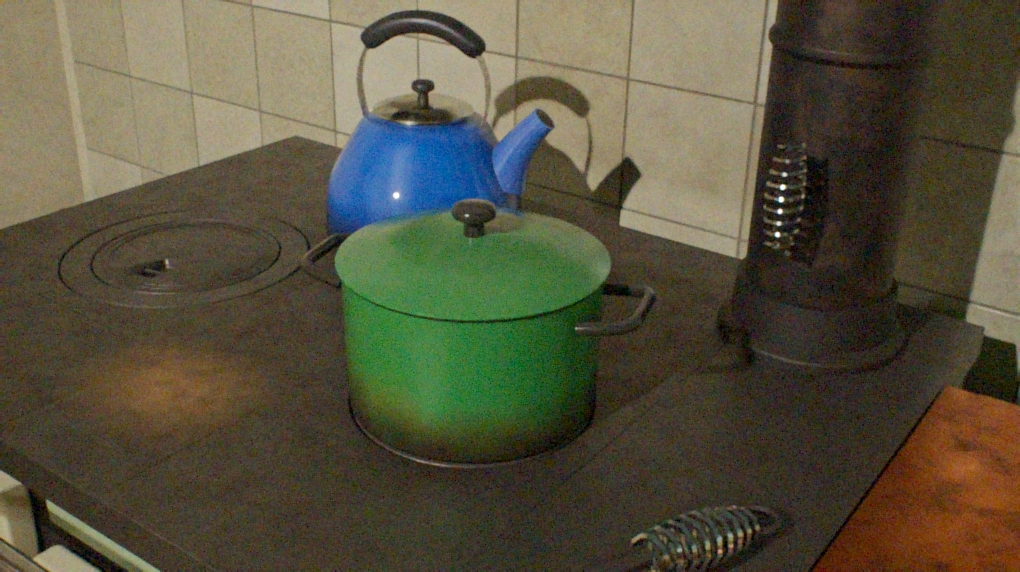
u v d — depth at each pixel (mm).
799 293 865
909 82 793
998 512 707
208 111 1633
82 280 994
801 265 856
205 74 1609
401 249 752
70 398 809
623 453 761
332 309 952
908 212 1052
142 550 687
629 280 1020
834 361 867
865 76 784
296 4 1448
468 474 734
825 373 867
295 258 1049
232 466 736
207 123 1644
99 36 1733
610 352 893
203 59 1600
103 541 770
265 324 923
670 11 1130
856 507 716
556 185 1294
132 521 682
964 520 699
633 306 971
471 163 1030
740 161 1141
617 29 1175
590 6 1186
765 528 669
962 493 725
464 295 703
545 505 705
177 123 1687
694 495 719
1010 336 1034
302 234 1111
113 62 1734
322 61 1456
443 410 723
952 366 885
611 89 1204
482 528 682
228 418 790
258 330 913
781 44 812
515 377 716
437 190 1013
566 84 1237
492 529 681
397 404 736
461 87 1329
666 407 817
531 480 729
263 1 1483
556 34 1223
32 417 785
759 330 892
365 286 721
